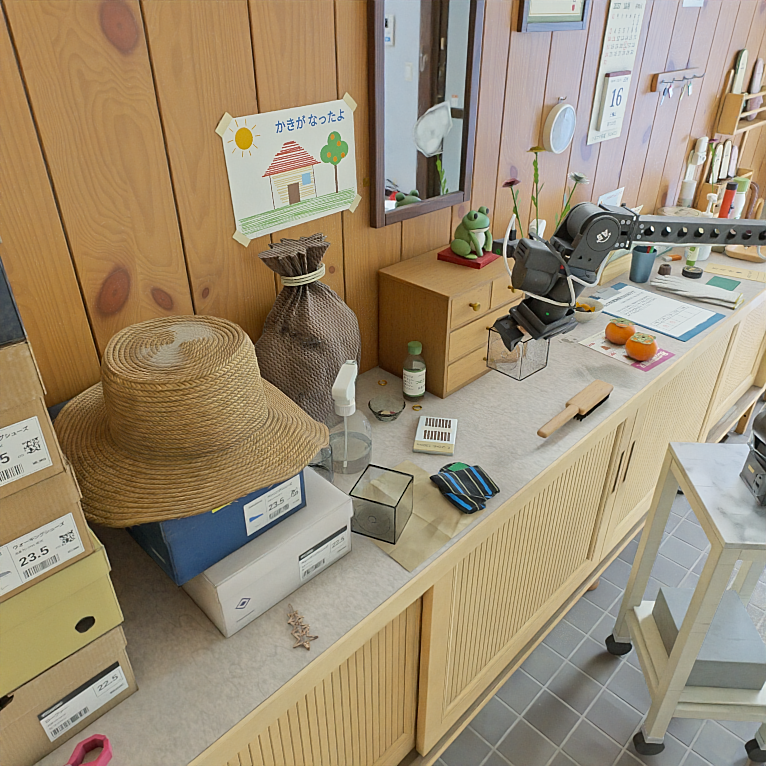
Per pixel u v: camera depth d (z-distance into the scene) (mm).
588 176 1783
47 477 527
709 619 1258
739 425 2671
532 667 1741
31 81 739
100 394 874
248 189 1002
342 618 825
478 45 1232
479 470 1073
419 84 1170
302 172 1065
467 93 1273
